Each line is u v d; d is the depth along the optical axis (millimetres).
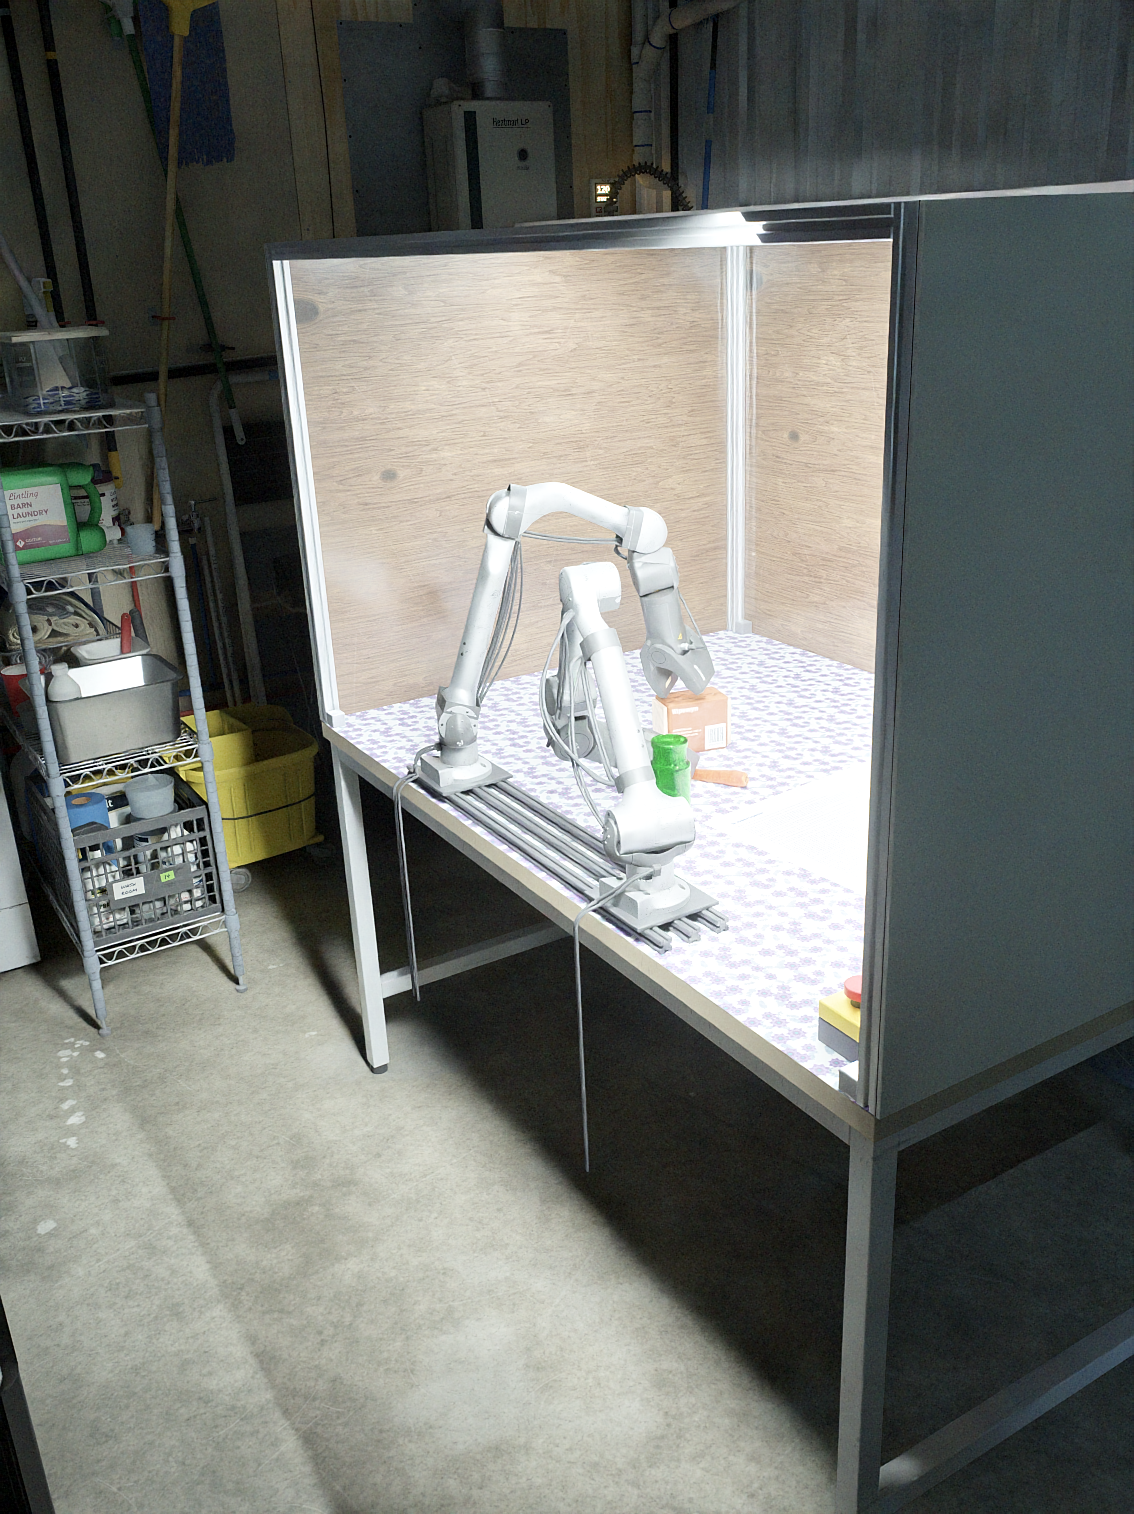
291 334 2366
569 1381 2111
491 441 2663
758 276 2793
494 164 4124
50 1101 2879
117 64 3724
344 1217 2492
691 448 2919
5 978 3384
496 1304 2271
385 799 4241
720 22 4164
